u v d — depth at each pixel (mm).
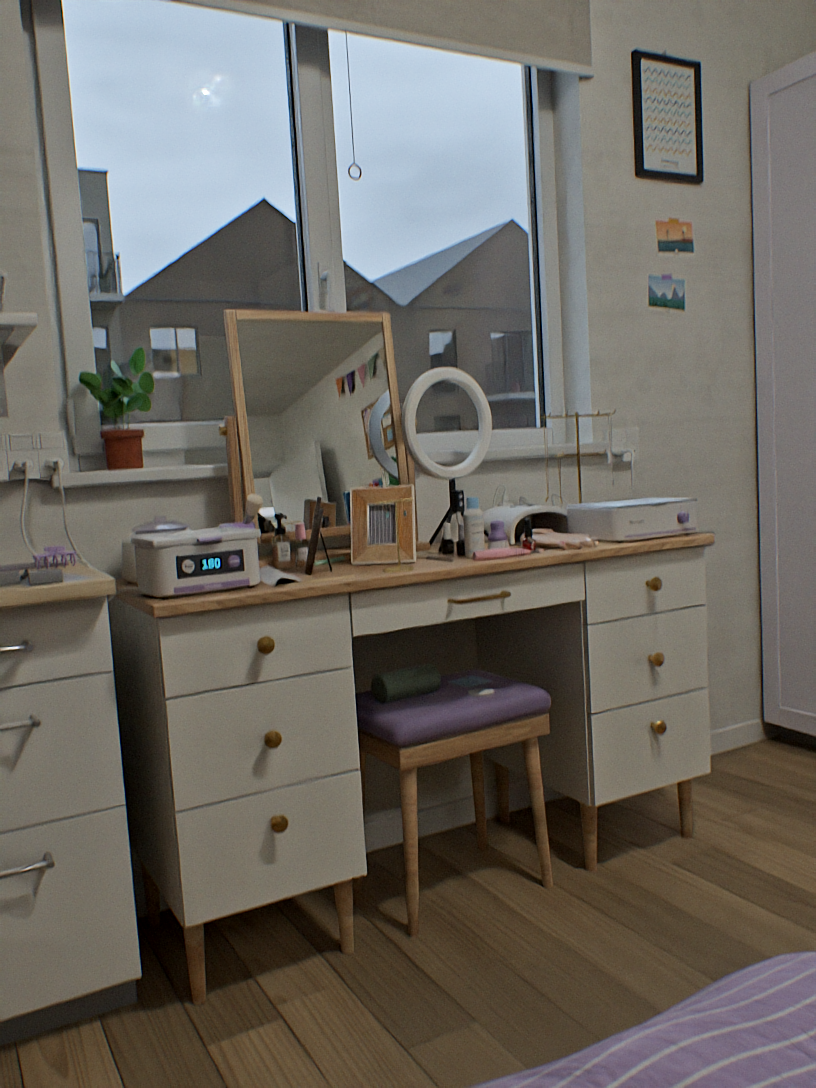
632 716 2084
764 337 2784
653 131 2590
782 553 2814
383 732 1855
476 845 2294
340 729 1736
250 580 1671
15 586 1495
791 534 2778
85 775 1582
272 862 1686
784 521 2796
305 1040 1560
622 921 1887
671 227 2653
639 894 1995
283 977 1755
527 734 1986
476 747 1920
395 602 1777
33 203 1851
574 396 2615
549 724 2164
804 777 2616
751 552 2892
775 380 2774
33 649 1530
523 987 1676
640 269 2610
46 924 1566
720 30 2702
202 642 1600
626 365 2606
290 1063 1502
